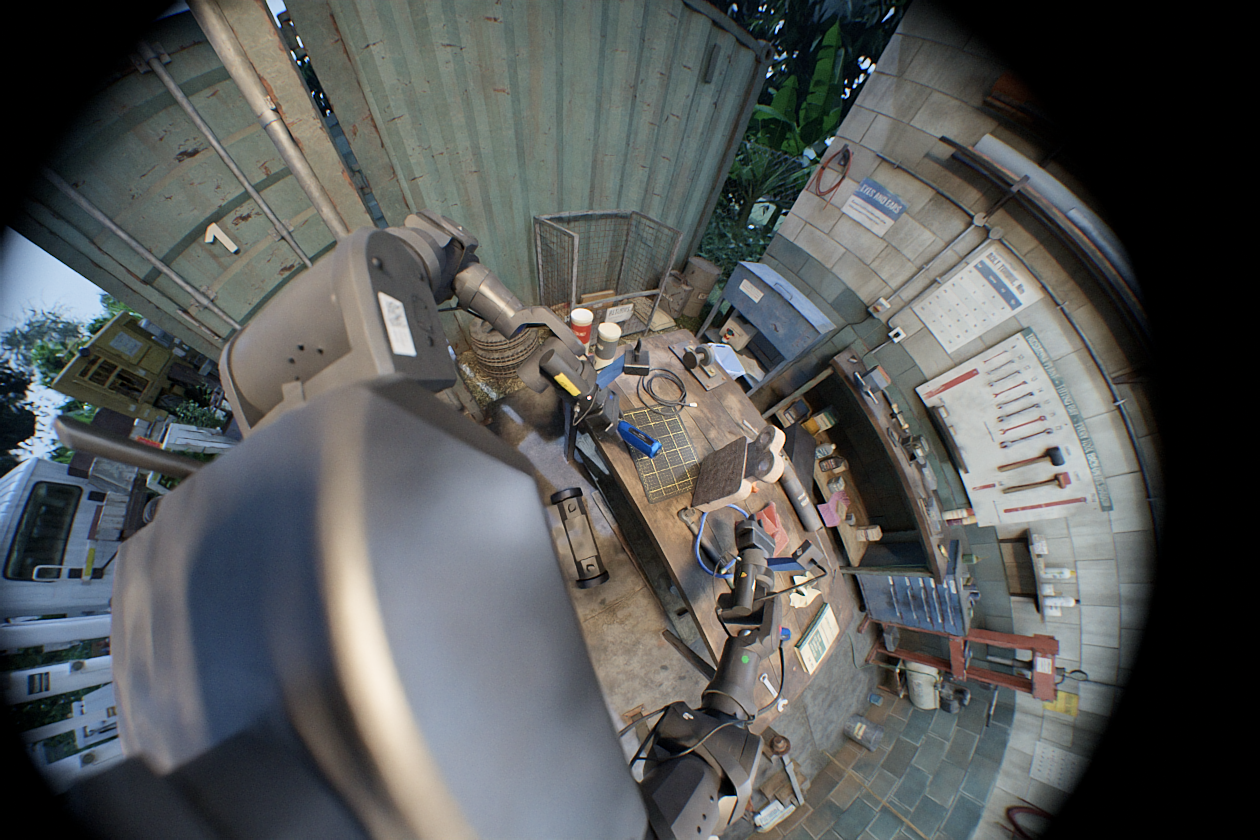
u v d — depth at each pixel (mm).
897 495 814
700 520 554
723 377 689
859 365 798
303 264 510
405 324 92
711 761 107
